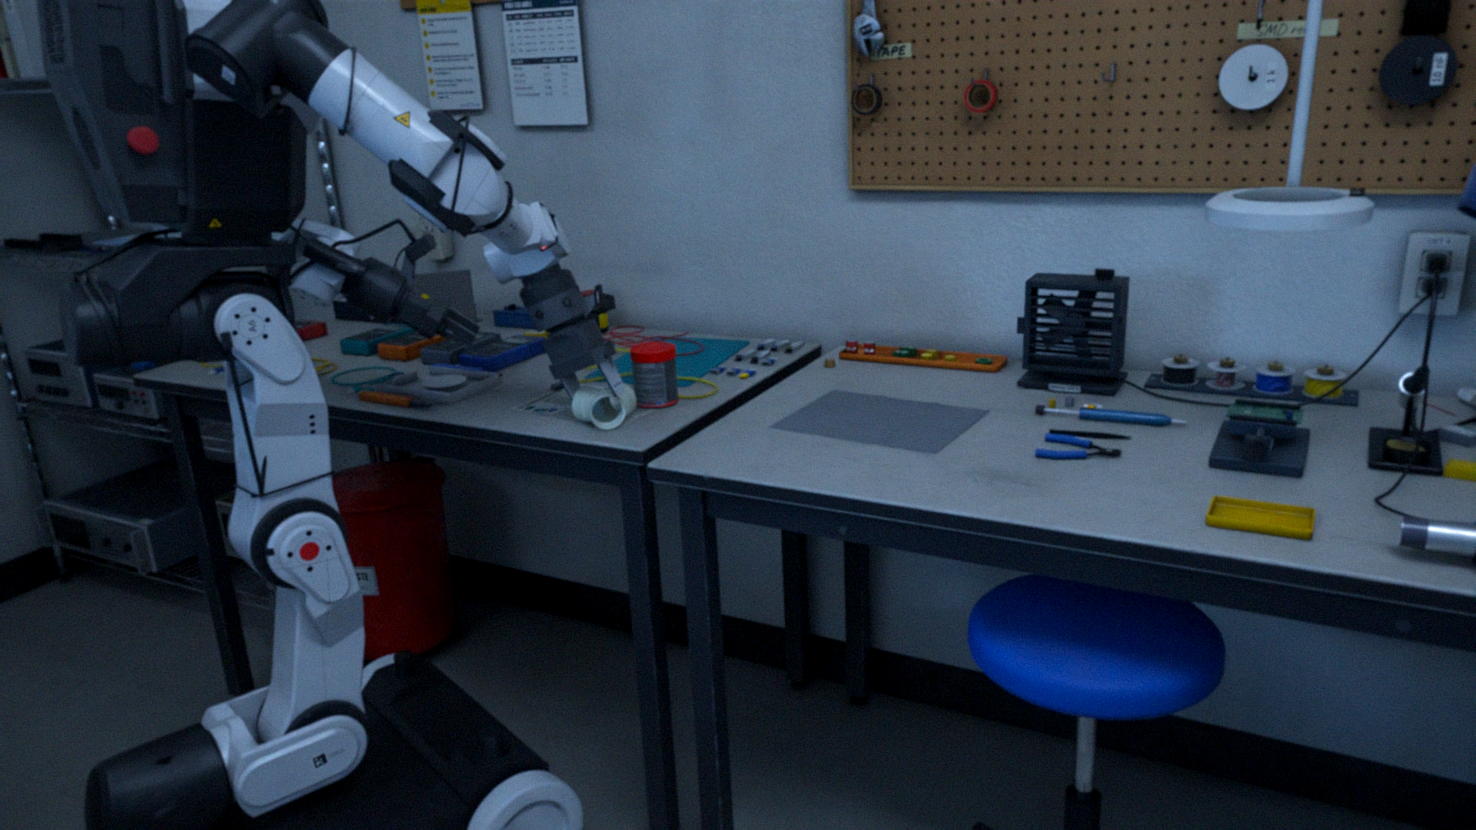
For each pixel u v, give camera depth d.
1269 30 1.657
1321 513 1.329
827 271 2.141
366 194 2.661
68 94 1.454
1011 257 1.962
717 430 1.724
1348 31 1.613
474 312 2.433
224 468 3.179
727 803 1.803
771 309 2.226
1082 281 1.777
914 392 1.858
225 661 2.437
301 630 1.757
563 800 1.861
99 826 1.634
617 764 2.187
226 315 1.550
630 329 2.381
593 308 1.800
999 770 2.112
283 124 1.509
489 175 1.450
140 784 1.654
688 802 2.067
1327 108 1.670
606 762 2.195
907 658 2.321
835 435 1.673
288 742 1.745
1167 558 1.275
